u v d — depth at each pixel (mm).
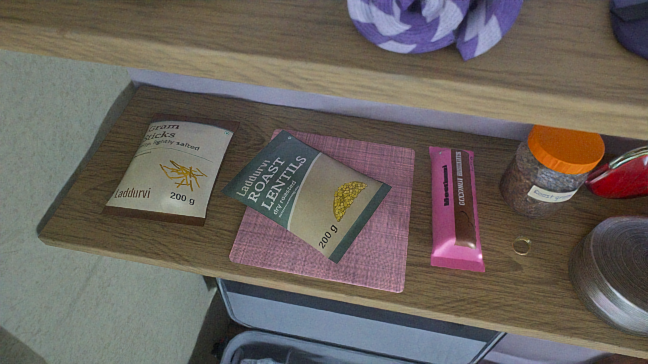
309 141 573
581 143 439
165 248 477
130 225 494
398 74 204
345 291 449
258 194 489
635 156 457
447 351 962
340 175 496
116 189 505
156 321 852
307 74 213
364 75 206
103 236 485
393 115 593
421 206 515
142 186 492
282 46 215
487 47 200
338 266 464
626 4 230
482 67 207
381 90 212
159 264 477
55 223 494
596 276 414
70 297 577
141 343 803
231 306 1007
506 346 1264
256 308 988
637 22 220
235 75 223
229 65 218
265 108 613
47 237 483
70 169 537
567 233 495
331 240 460
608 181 482
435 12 191
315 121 598
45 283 525
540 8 239
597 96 196
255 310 998
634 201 523
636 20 221
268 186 487
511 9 184
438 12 191
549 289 453
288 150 521
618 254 417
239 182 513
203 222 484
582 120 203
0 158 433
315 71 210
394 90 210
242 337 1097
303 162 501
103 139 593
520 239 483
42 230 489
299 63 209
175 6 236
